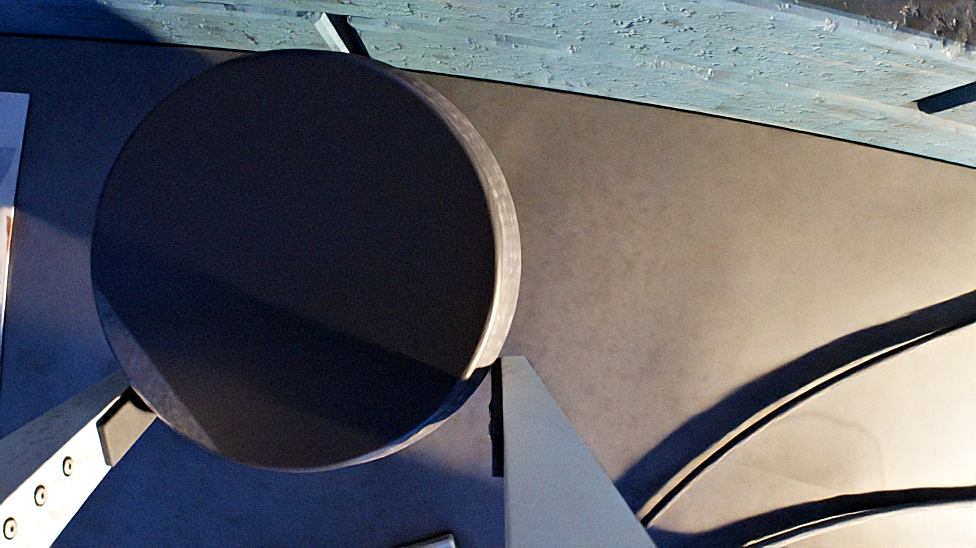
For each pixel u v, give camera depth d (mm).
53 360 284
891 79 200
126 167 117
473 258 119
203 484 287
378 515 289
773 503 293
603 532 88
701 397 291
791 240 290
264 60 118
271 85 118
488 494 290
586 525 90
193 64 283
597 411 290
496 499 290
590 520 91
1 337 282
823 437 293
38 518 98
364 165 118
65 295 283
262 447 119
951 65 175
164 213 118
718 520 293
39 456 103
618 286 289
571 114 287
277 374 119
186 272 118
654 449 291
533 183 287
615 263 289
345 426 119
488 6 198
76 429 113
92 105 282
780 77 222
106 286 118
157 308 118
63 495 105
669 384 291
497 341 131
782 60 204
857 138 286
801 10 168
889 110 240
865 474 294
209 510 287
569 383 289
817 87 225
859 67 195
